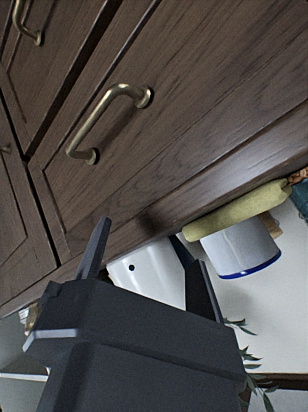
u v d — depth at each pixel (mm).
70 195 297
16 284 443
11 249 454
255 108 138
